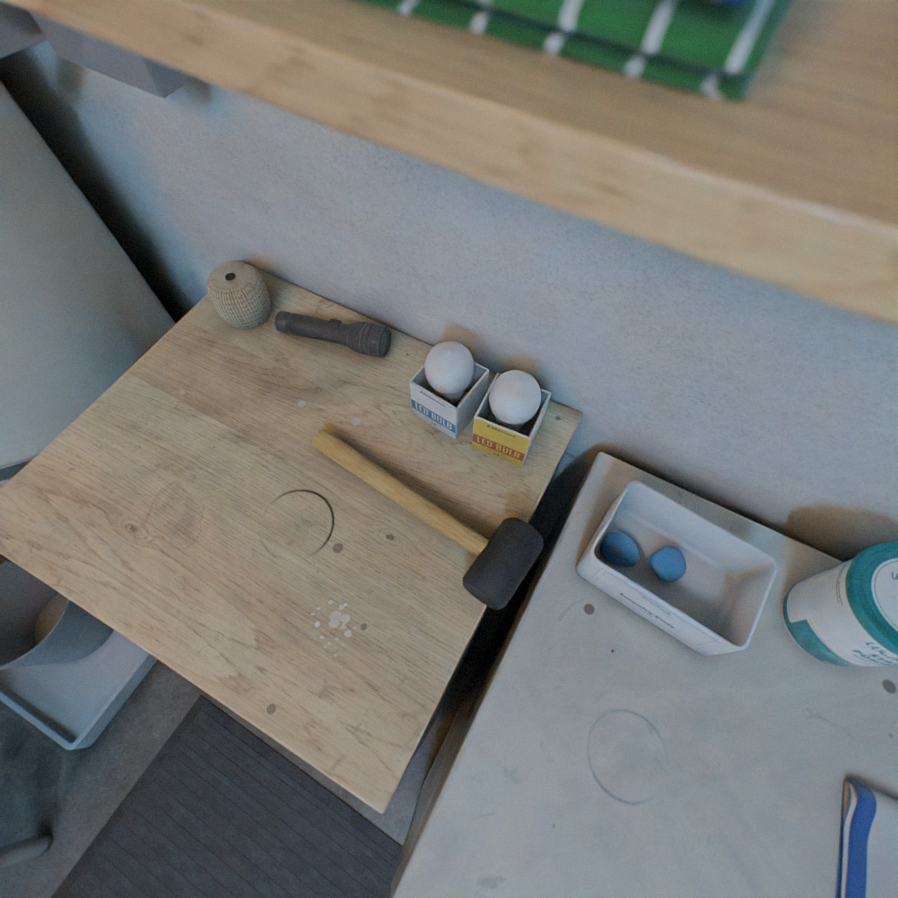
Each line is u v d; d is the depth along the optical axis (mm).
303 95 152
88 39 474
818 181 114
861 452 502
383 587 563
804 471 560
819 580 524
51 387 716
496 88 130
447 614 550
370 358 708
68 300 687
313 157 547
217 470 626
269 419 661
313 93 150
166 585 561
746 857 473
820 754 511
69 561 572
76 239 694
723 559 581
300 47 141
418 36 141
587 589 584
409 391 684
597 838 477
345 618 547
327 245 658
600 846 474
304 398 677
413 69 134
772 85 131
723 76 129
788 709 529
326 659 527
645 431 641
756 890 462
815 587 524
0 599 1234
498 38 141
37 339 668
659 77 127
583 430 707
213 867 1127
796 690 537
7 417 704
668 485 645
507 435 581
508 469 631
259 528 592
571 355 596
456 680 1308
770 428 534
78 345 721
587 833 478
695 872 467
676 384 550
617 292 491
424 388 598
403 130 145
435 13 142
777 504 628
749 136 121
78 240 697
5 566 1209
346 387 685
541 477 627
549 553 645
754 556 540
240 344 717
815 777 502
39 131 794
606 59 130
